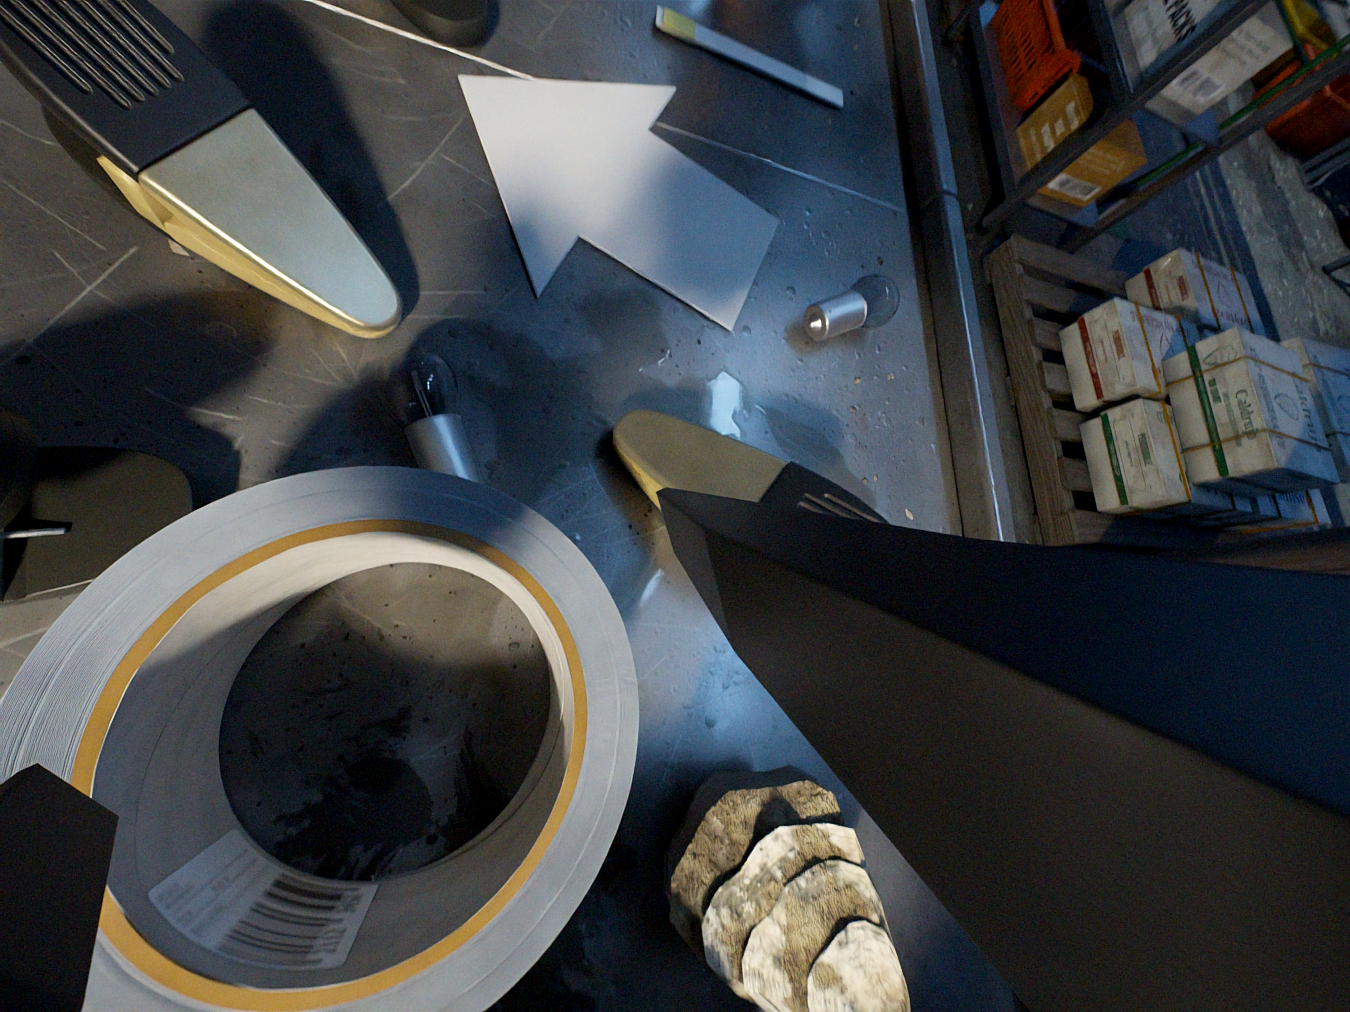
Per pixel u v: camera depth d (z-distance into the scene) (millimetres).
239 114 136
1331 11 4592
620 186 213
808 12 294
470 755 145
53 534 118
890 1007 131
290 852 127
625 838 154
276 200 141
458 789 143
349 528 109
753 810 134
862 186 270
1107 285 1828
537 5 225
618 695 120
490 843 129
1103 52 1494
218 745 127
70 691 89
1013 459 1608
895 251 266
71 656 90
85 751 87
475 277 183
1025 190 1683
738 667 179
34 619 122
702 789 153
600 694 118
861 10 313
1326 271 2906
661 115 234
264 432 148
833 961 125
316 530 107
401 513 114
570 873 107
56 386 135
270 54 178
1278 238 2814
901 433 235
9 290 137
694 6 261
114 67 120
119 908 84
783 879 128
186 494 129
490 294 183
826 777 180
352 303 153
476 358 175
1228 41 1341
